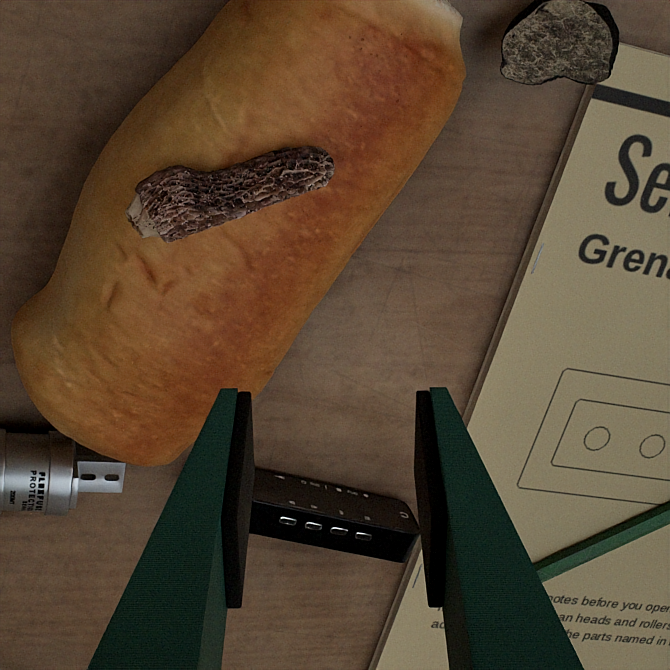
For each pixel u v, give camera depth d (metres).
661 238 0.446
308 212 0.355
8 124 0.378
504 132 0.419
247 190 0.333
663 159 0.431
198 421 0.383
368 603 0.501
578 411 0.473
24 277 0.402
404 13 0.342
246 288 0.361
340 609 0.499
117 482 0.427
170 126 0.347
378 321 0.441
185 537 0.147
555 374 0.463
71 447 0.413
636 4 0.409
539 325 0.451
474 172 0.423
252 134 0.341
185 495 0.155
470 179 0.424
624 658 0.542
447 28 0.353
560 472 0.485
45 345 0.369
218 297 0.359
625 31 0.412
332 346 0.442
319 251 0.365
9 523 0.444
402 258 0.432
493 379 0.457
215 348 0.366
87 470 0.422
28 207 0.392
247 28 0.343
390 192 0.368
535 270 0.440
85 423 0.374
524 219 0.436
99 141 0.387
